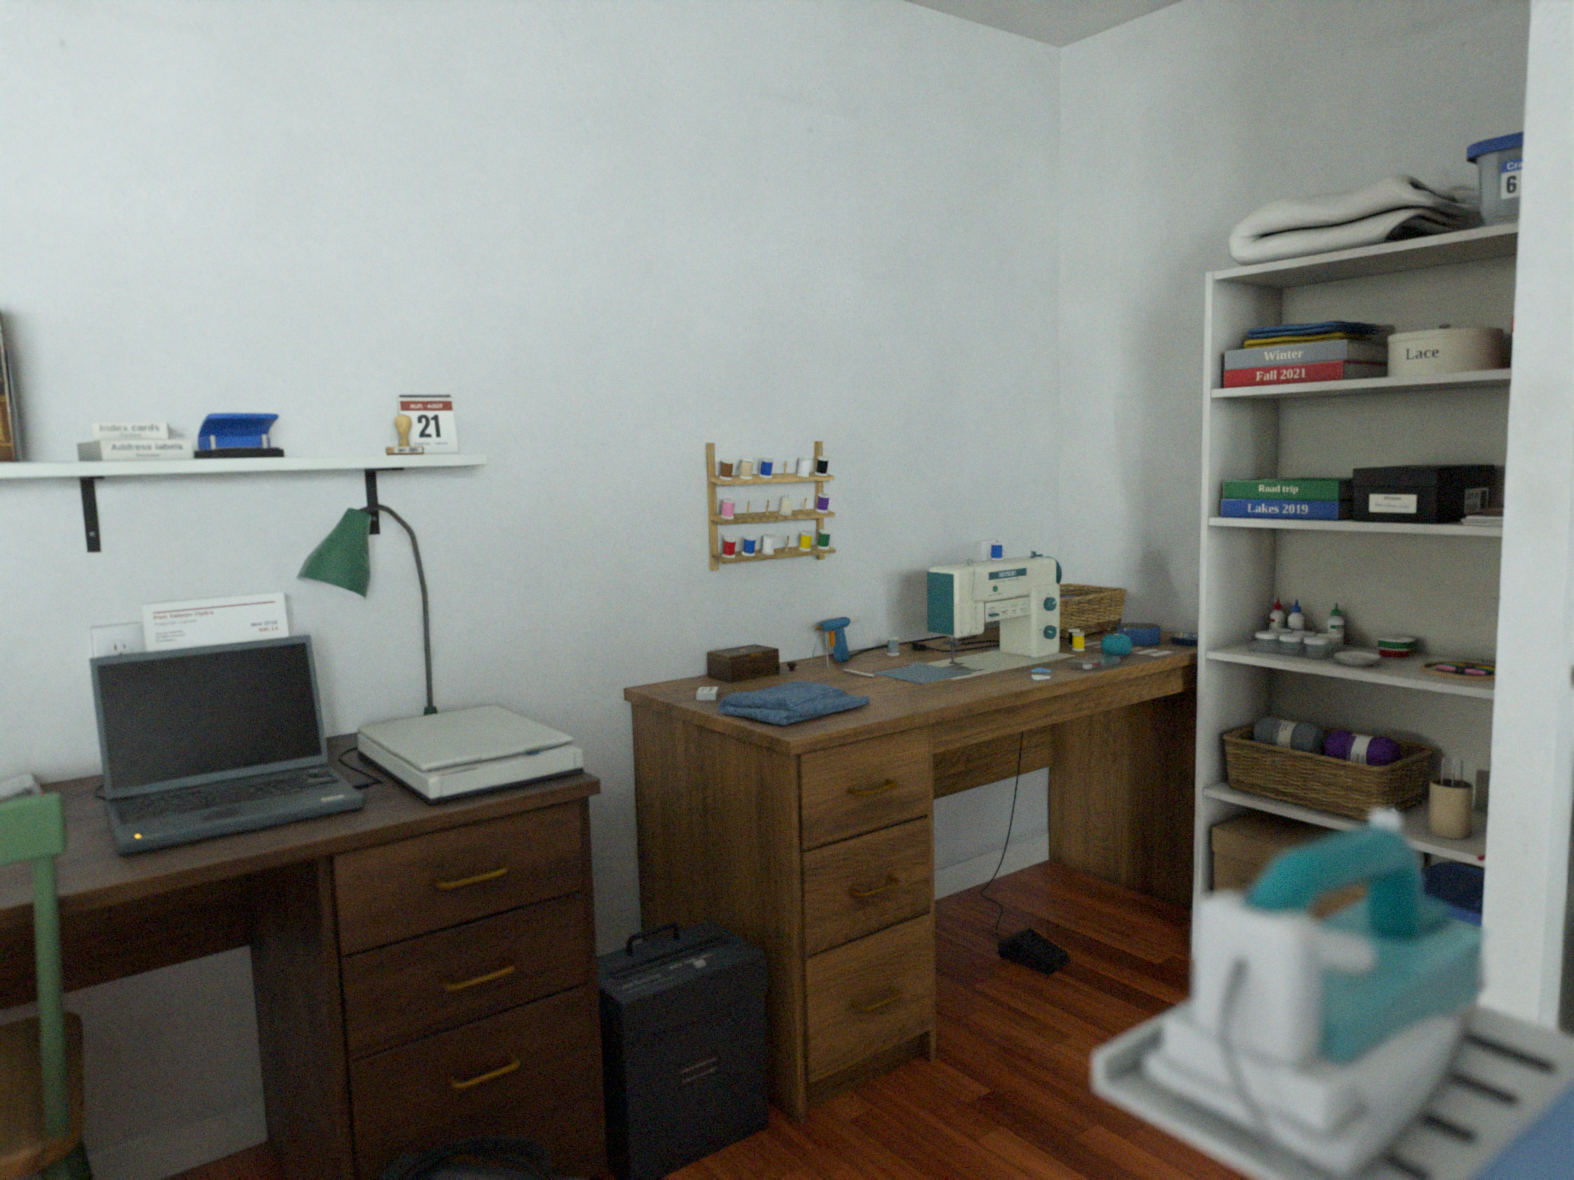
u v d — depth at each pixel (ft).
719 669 8.129
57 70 5.692
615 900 8.085
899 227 9.187
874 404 9.182
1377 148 8.051
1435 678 7.260
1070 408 10.468
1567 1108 1.948
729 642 8.503
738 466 8.419
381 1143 5.223
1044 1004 8.136
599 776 7.921
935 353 9.549
